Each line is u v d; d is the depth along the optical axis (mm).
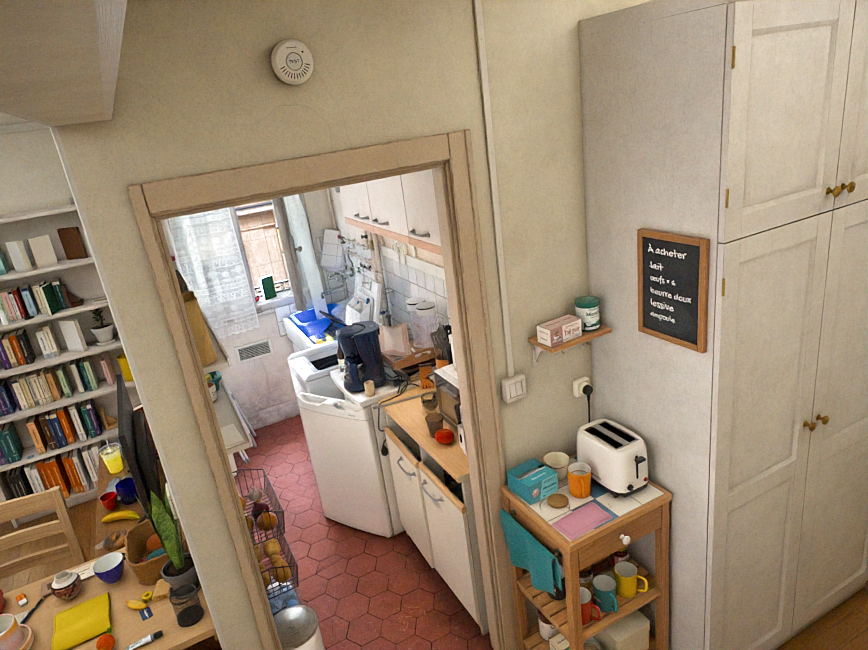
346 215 3193
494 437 2127
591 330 2077
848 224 1850
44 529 2417
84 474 3997
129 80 1381
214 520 1746
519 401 2159
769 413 1925
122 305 1492
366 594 2930
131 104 1394
